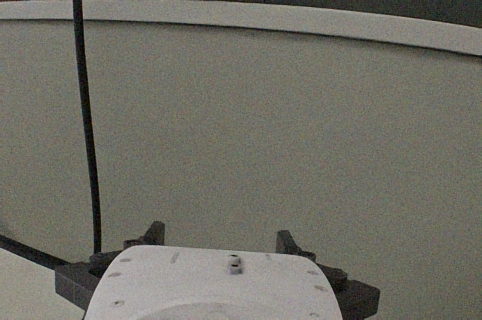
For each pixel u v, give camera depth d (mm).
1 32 358
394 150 268
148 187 351
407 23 235
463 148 250
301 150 291
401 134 263
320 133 282
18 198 424
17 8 335
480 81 234
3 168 418
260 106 292
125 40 313
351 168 282
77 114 354
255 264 178
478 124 242
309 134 285
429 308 295
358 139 274
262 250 331
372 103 263
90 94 342
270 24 265
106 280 152
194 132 317
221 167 319
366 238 295
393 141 266
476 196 257
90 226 394
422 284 291
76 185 383
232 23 274
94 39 322
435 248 278
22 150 397
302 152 292
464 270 275
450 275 280
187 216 346
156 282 148
